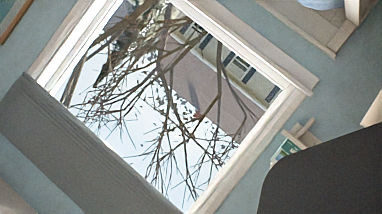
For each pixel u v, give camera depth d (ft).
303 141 8.872
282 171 0.313
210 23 9.782
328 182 0.281
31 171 10.129
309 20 8.863
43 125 9.948
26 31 10.327
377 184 0.256
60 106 9.938
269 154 9.058
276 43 9.137
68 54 10.444
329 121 8.849
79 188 9.700
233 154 9.581
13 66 10.352
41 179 10.068
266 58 9.015
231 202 9.169
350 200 0.263
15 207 9.685
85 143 9.734
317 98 8.918
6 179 10.249
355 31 8.830
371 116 7.583
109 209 9.536
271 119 9.084
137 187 9.462
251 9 9.276
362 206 0.256
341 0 7.786
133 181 9.488
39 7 10.288
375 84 8.705
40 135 9.951
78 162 9.733
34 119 10.000
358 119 8.739
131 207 9.437
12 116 10.118
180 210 9.272
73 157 9.763
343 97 8.817
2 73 10.403
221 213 9.200
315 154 0.299
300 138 8.887
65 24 10.073
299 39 9.046
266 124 9.097
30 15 10.326
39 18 10.274
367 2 8.244
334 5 7.679
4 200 9.637
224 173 9.561
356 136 0.283
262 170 9.072
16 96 10.121
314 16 8.847
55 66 10.372
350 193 0.266
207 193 9.615
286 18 8.837
